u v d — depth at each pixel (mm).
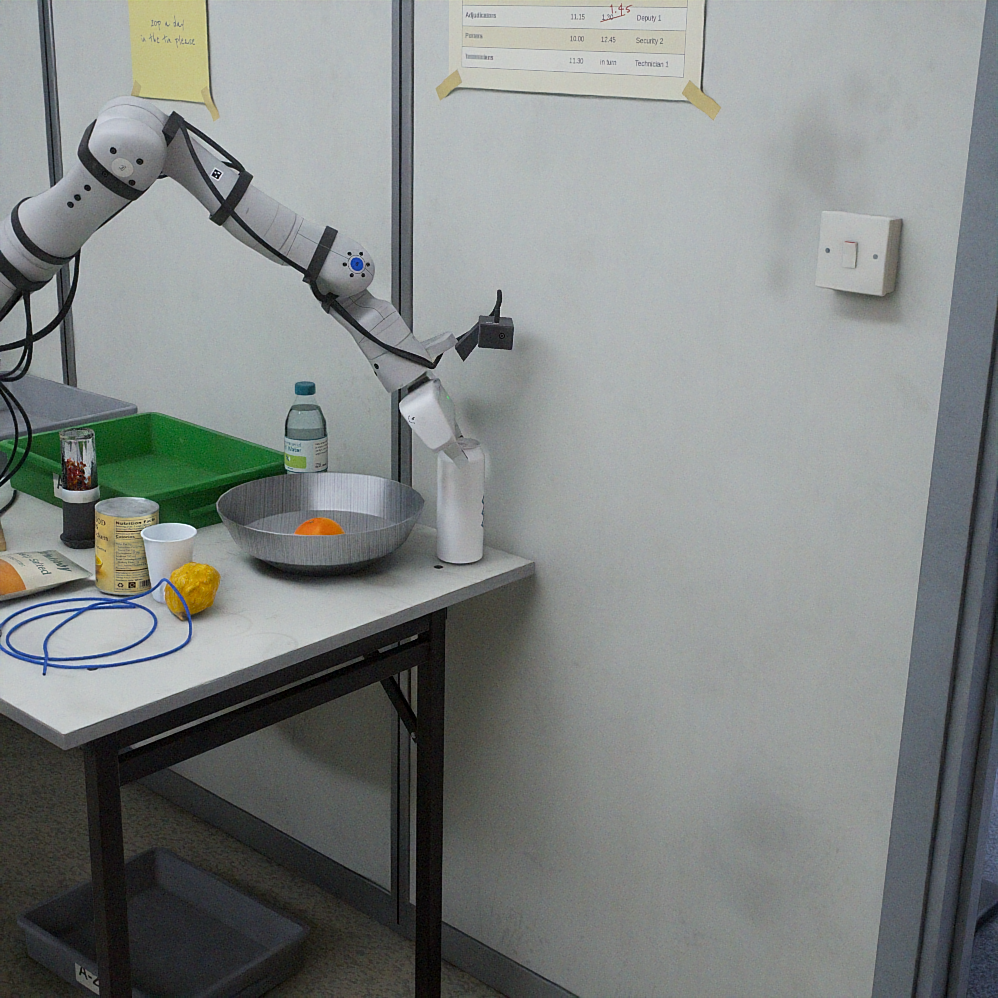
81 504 2108
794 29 1706
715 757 2010
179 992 2387
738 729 1974
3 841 2815
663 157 1863
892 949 1861
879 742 1831
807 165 1731
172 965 2454
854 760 1861
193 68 2436
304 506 2209
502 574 2078
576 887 2244
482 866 2379
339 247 1950
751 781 1977
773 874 1985
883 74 1646
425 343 2071
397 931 2558
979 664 1729
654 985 2177
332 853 2644
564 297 2018
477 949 2426
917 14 1606
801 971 1988
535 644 2194
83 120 2684
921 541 1735
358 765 2540
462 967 2461
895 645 1787
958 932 1857
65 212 1861
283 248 1931
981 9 1558
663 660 2035
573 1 1898
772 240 1783
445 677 2343
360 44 2177
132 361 2740
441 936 2481
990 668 1752
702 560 1955
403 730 2434
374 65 2166
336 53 2214
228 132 2419
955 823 1783
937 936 1824
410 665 2115
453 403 2147
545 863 2279
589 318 1997
